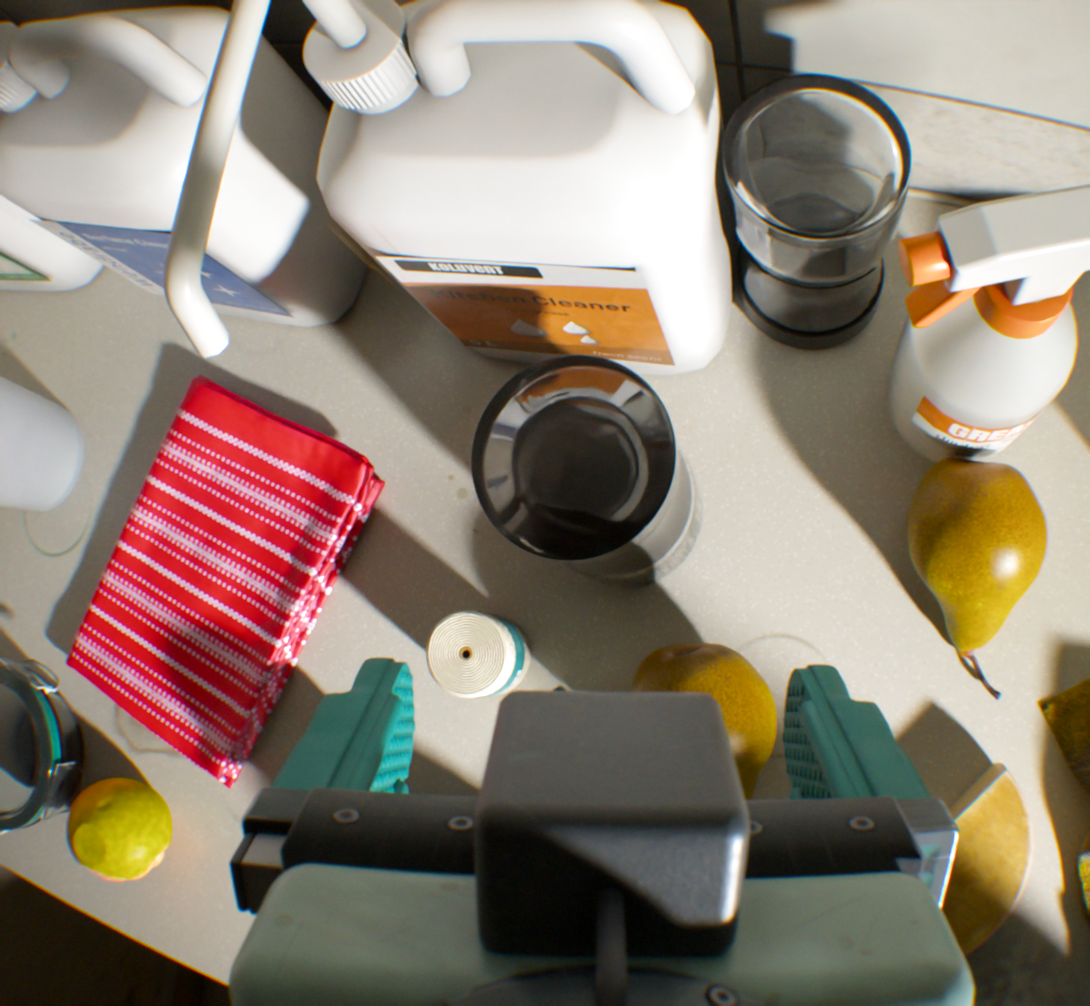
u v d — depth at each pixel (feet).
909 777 0.547
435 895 0.396
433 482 1.973
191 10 1.458
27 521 2.231
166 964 4.661
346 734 0.614
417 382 2.020
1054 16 1.164
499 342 1.820
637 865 0.342
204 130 0.923
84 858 1.800
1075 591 1.629
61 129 1.443
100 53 1.264
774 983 0.336
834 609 1.741
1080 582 1.629
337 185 1.318
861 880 0.398
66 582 2.168
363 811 0.467
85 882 2.028
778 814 0.462
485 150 1.223
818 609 1.748
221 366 2.151
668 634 1.809
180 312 0.941
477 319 1.697
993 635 1.575
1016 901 1.480
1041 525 1.487
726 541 1.811
